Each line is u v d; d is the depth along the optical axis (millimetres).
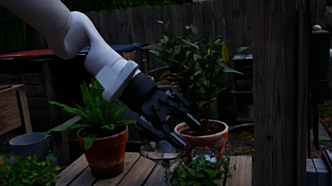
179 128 972
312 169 723
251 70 3624
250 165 984
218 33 4469
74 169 1061
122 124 951
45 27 568
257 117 710
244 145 3183
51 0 545
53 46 649
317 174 712
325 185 712
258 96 699
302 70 633
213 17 4437
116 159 964
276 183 733
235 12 4345
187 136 875
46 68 3878
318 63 655
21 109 2522
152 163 1057
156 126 652
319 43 646
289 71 670
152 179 948
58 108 4025
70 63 4388
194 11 4487
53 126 4048
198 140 864
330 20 4083
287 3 641
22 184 681
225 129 900
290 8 641
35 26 563
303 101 646
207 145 866
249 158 1032
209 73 840
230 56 801
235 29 4396
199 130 928
